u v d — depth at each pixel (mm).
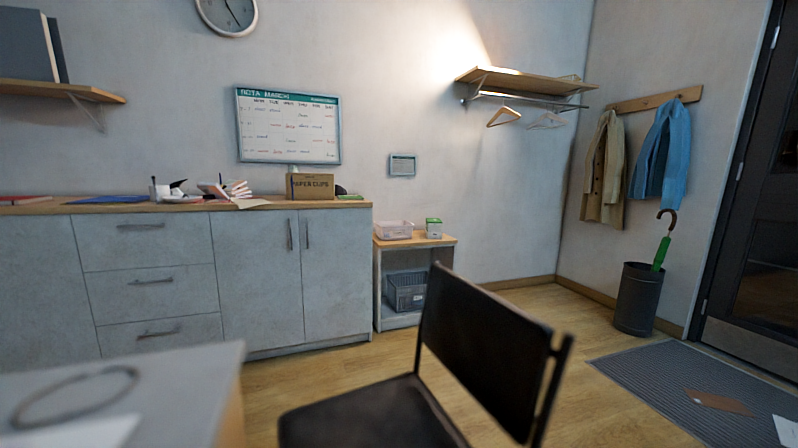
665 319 1989
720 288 1755
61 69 1341
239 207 1348
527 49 2247
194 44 1570
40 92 1326
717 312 1773
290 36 1709
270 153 1794
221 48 1612
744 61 1581
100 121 1504
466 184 2313
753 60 1555
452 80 2096
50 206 1164
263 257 1473
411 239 1919
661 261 1802
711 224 1744
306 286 1578
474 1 2031
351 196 1761
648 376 1548
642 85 2056
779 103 1506
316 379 1473
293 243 1508
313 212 1509
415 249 2250
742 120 1629
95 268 1252
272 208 1428
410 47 1951
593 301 2455
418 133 2093
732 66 1625
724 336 1747
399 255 2214
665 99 1916
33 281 1192
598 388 1458
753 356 1636
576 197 2598
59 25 1387
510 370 576
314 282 1588
